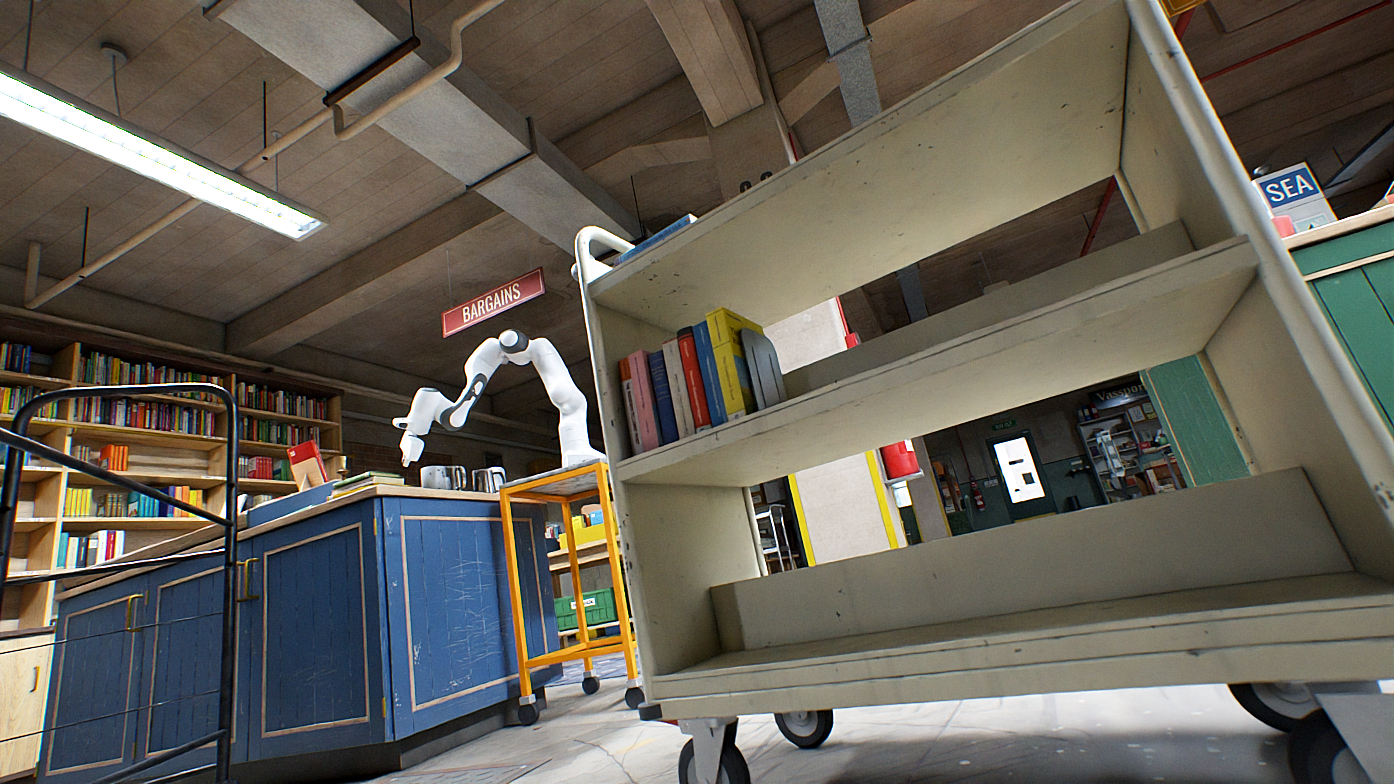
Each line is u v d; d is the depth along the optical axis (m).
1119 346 0.777
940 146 0.845
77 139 2.663
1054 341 0.689
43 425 3.812
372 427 6.218
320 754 1.798
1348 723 0.527
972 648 0.663
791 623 1.008
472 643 1.963
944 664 0.677
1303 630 0.522
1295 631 0.525
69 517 3.790
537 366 2.432
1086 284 0.826
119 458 4.077
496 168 3.235
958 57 3.921
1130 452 12.069
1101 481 12.023
